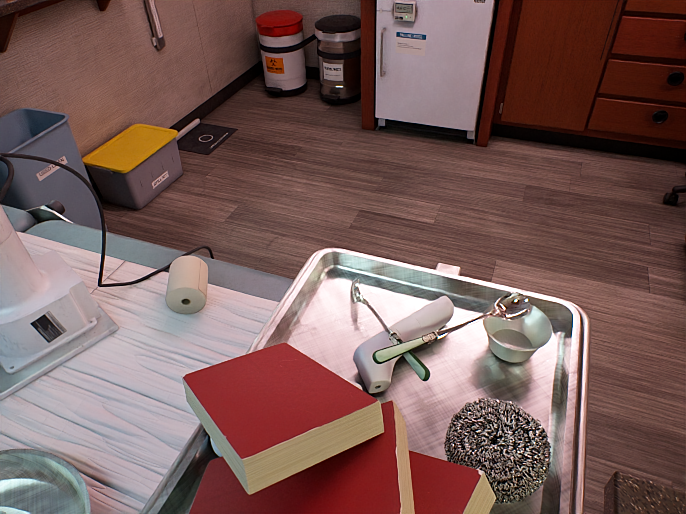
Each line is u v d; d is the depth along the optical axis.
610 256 2.040
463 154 2.685
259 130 2.976
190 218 2.340
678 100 2.311
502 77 2.556
